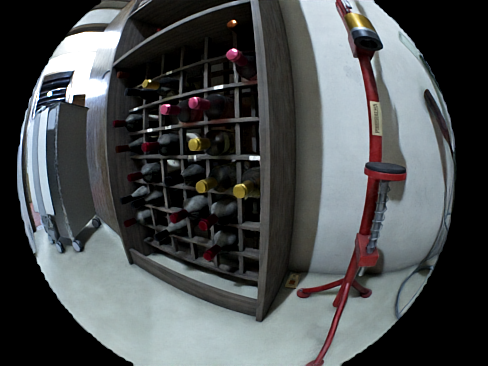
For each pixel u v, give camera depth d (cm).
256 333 41.9
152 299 55.1
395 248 52.2
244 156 53.7
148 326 39.6
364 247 33.9
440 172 36.0
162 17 65.7
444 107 23.3
